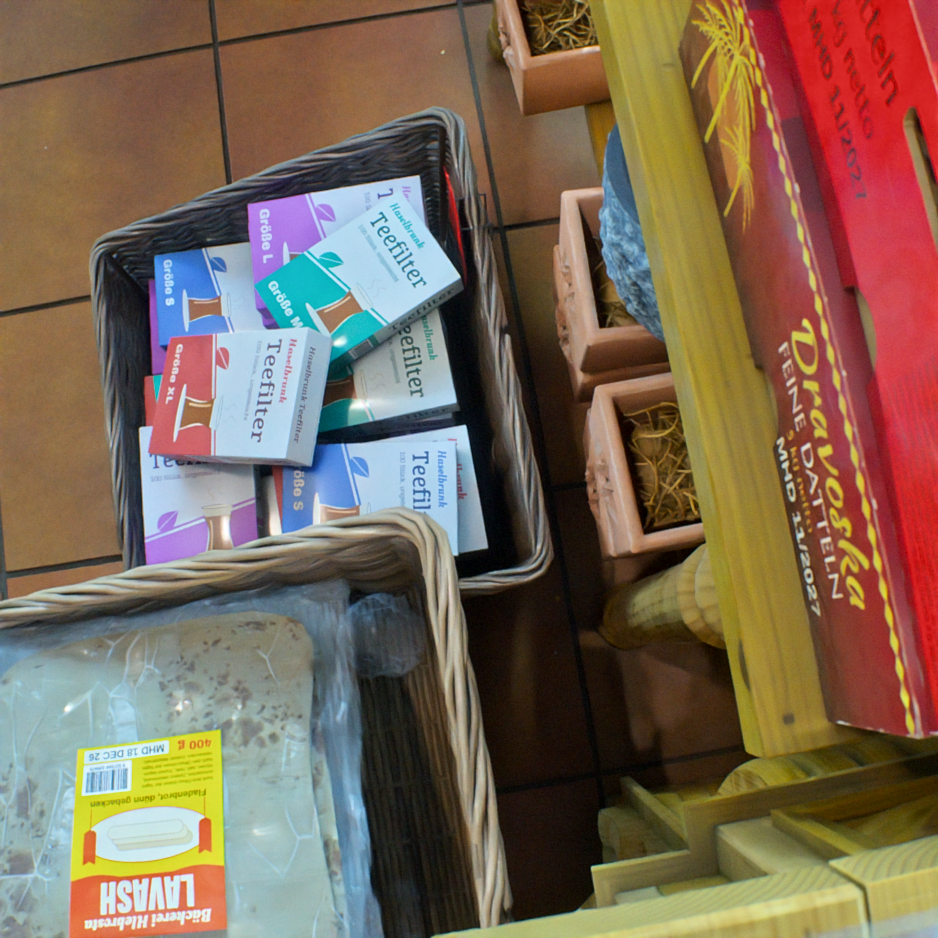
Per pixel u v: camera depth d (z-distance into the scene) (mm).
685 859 447
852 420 316
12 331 1240
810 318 338
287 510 921
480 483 1185
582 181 1263
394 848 824
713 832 448
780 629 390
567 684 1148
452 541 913
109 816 624
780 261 358
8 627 721
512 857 1113
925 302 267
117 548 1186
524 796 1125
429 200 1149
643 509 883
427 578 600
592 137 1108
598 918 256
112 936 583
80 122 1293
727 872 429
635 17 442
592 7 470
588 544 1178
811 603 383
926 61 243
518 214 1256
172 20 1319
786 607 392
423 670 851
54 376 1227
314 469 928
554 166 1268
